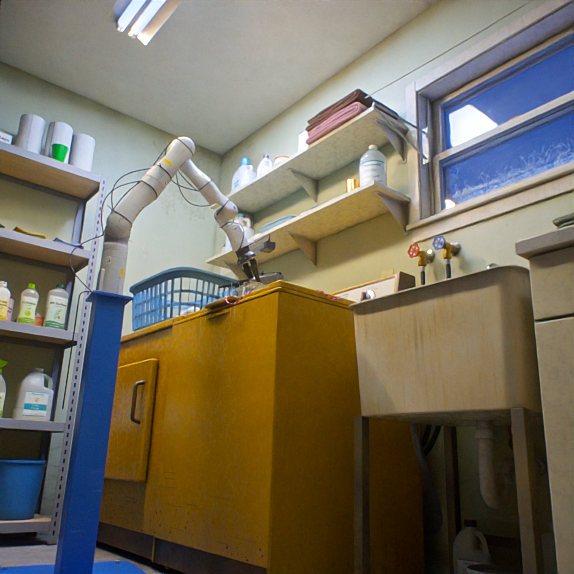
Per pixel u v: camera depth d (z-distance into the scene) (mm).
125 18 2288
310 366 1719
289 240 2874
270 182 3011
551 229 1893
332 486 1679
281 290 1706
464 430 1992
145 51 2942
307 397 1686
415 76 2563
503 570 1416
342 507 1688
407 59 2629
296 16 2675
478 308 1384
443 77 2426
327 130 2557
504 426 1878
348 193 2375
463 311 1417
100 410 1873
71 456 1859
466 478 1947
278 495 1547
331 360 1782
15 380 2781
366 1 2574
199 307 2430
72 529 1748
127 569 1905
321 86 3138
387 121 2271
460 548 1659
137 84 3206
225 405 1799
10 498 2414
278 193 3132
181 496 1893
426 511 2044
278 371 1635
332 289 2706
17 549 2291
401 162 2519
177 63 3023
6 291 2616
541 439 1773
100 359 1911
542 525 1716
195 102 3350
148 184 2128
